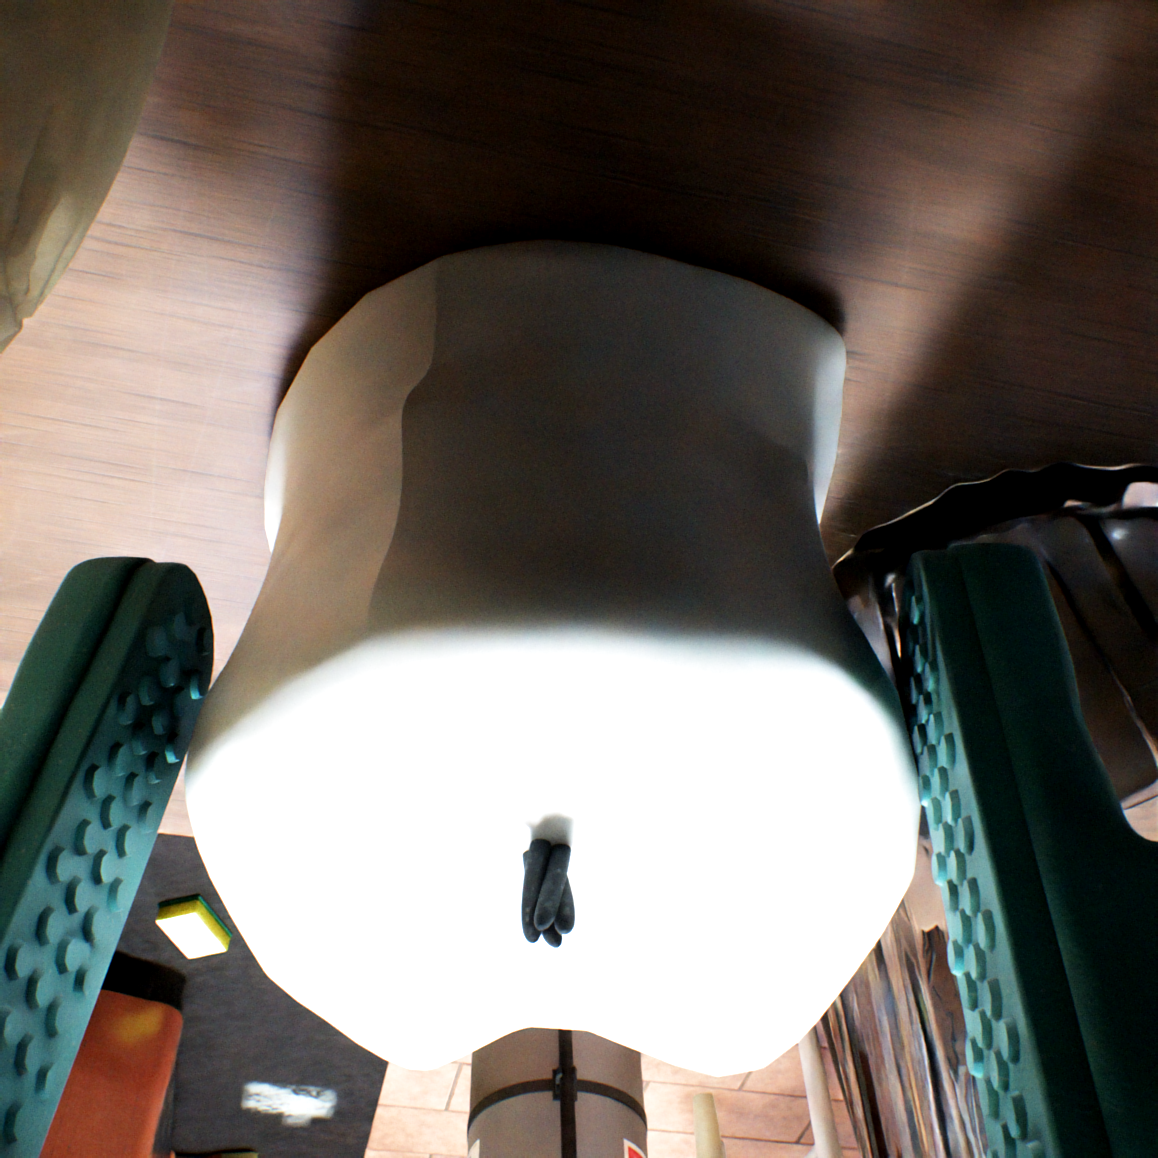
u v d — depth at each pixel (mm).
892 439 170
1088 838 89
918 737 113
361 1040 130
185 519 176
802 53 137
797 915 121
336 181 145
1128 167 146
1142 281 155
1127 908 85
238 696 103
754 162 145
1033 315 158
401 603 96
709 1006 130
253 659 107
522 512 108
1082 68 139
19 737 105
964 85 140
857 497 176
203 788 106
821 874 117
